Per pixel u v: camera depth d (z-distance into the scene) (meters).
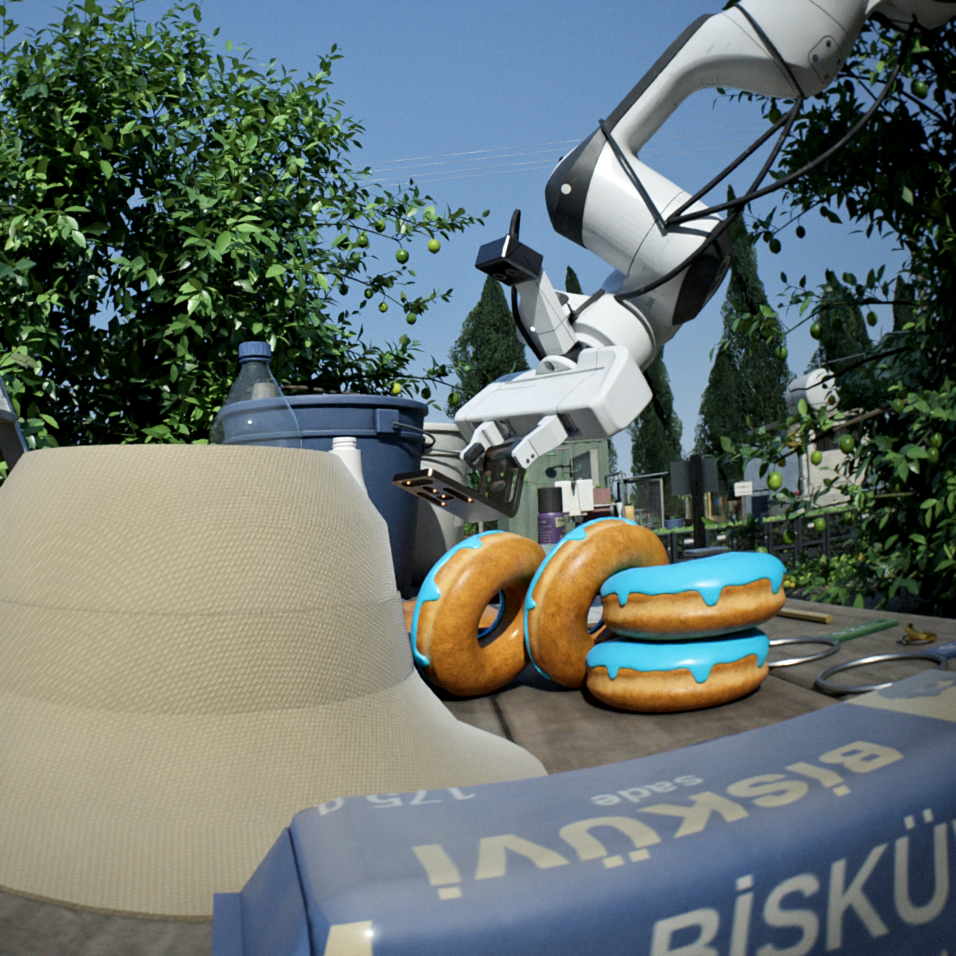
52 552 0.247
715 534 7.900
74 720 0.221
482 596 0.411
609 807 0.114
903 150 3.034
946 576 3.253
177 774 0.207
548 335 0.743
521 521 15.804
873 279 3.062
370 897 0.092
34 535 0.252
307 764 0.218
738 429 20.773
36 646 0.236
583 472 14.597
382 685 0.257
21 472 0.284
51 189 3.757
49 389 3.190
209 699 0.224
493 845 0.105
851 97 3.342
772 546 7.764
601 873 0.092
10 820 0.193
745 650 0.337
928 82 2.624
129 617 0.232
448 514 1.335
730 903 0.087
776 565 0.346
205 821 0.196
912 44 2.289
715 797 0.108
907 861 0.090
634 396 0.649
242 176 3.547
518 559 0.427
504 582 0.422
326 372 4.651
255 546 0.247
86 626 0.233
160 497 0.251
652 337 0.745
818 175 3.657
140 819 0.195
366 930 0.087
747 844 0.092
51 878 0.170
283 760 0.217
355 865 0.102
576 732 0.336
